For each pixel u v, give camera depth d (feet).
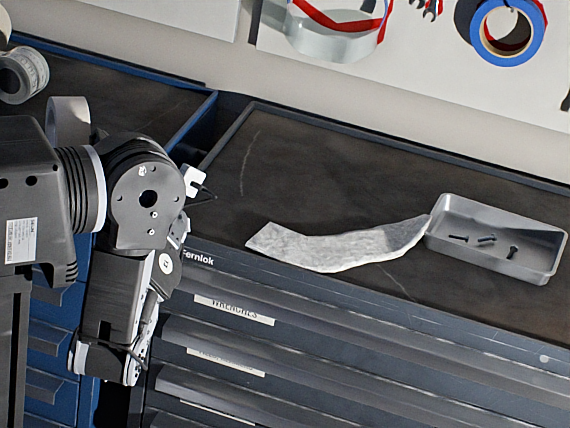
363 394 5.429
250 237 5.589
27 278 4.378
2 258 4.169
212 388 5.736
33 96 6.445
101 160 4.416
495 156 6.566
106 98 6.560
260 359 5.508
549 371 5.228
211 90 6.774
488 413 5.415
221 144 6.254
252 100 6.843
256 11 6.581
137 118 6.418
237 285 5.425
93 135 5.528
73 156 4.280
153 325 4.890
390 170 6.367
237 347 5.538
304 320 5.335
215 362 5.739
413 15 6.268
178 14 6.662
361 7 6.331
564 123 6.301
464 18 6.196
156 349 5.809
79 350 4.632
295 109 6.790
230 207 5.790
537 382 5.160
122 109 6.479
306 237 5.616
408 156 6.537
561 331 5.333
